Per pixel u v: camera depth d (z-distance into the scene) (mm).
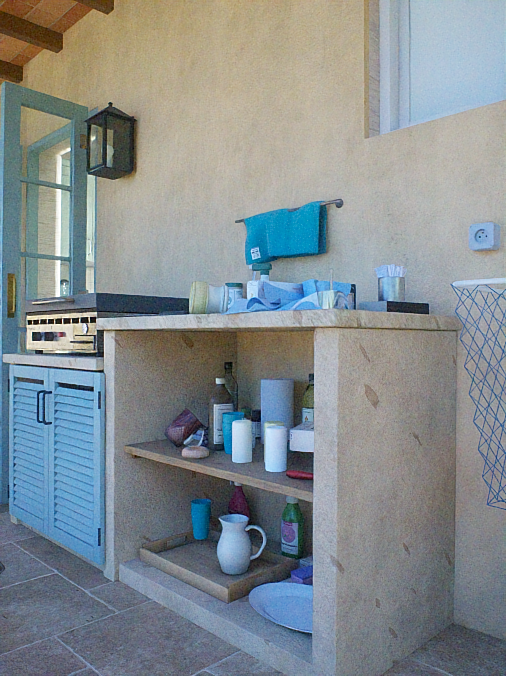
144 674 1414
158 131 2772
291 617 1573
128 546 1997
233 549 1838
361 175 1931
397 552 1460
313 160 2080
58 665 1448
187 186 2606
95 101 3211
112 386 1964
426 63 1935
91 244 4639
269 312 1394
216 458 1771
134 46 2931
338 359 1287
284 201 2180
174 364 2136
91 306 2128
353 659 1330
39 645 1542
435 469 1595
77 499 2106
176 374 2142
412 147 1794
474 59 1815
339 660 1292
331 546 1292
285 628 1530
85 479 2057
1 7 3210
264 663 1468
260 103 2275
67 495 2161
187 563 1947
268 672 1427
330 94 2026
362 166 1928
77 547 2088
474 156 1650
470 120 1659
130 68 2956
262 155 2266
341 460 1295
